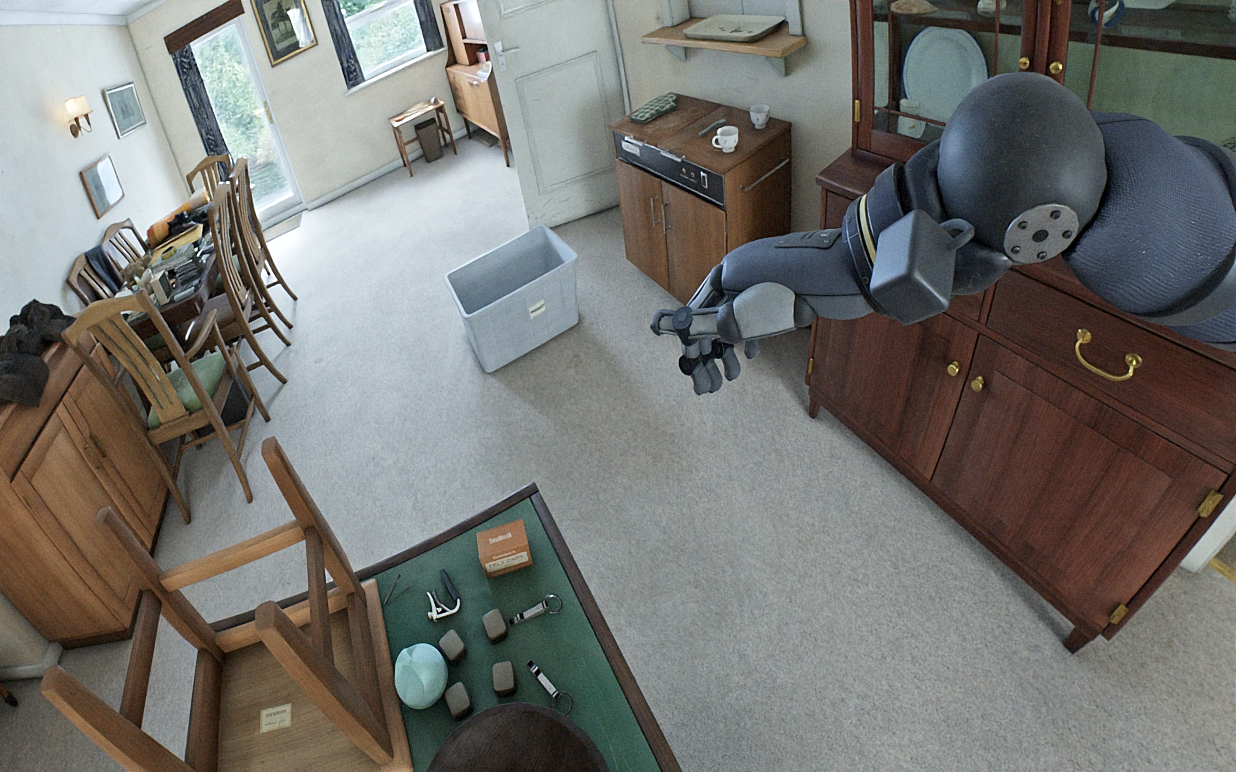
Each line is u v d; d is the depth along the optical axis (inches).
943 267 3.78
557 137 107.74
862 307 6.93
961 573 23.19
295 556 63.85
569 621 22.58
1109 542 11.22
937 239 3.92
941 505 26.51
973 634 19.31
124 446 72.92
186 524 75.75
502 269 93.57
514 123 108.50
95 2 131.25
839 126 47.18
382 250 144.27
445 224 142.11
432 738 19.75
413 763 18.86
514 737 17.47
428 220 149.32
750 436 49.49
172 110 185.04
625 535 48.18
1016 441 18.96
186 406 75.43
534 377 77.46
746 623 33.39
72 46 126.03
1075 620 12.79
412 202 167.17
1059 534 14.86
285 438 88.36
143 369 70.30
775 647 30.08
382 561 30.92
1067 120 3.17
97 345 75.25
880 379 33.70
